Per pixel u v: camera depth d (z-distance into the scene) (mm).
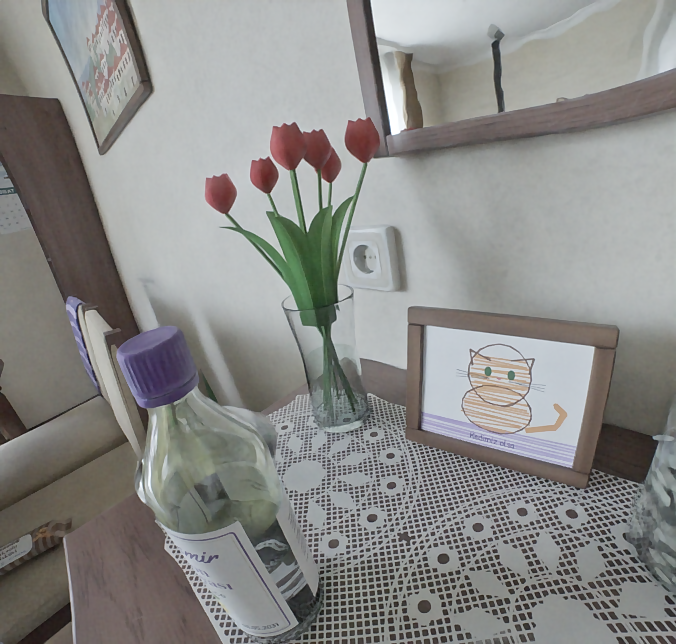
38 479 904
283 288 637
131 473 872
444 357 321
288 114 455
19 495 862
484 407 304
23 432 1202
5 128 1210
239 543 151
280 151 254
